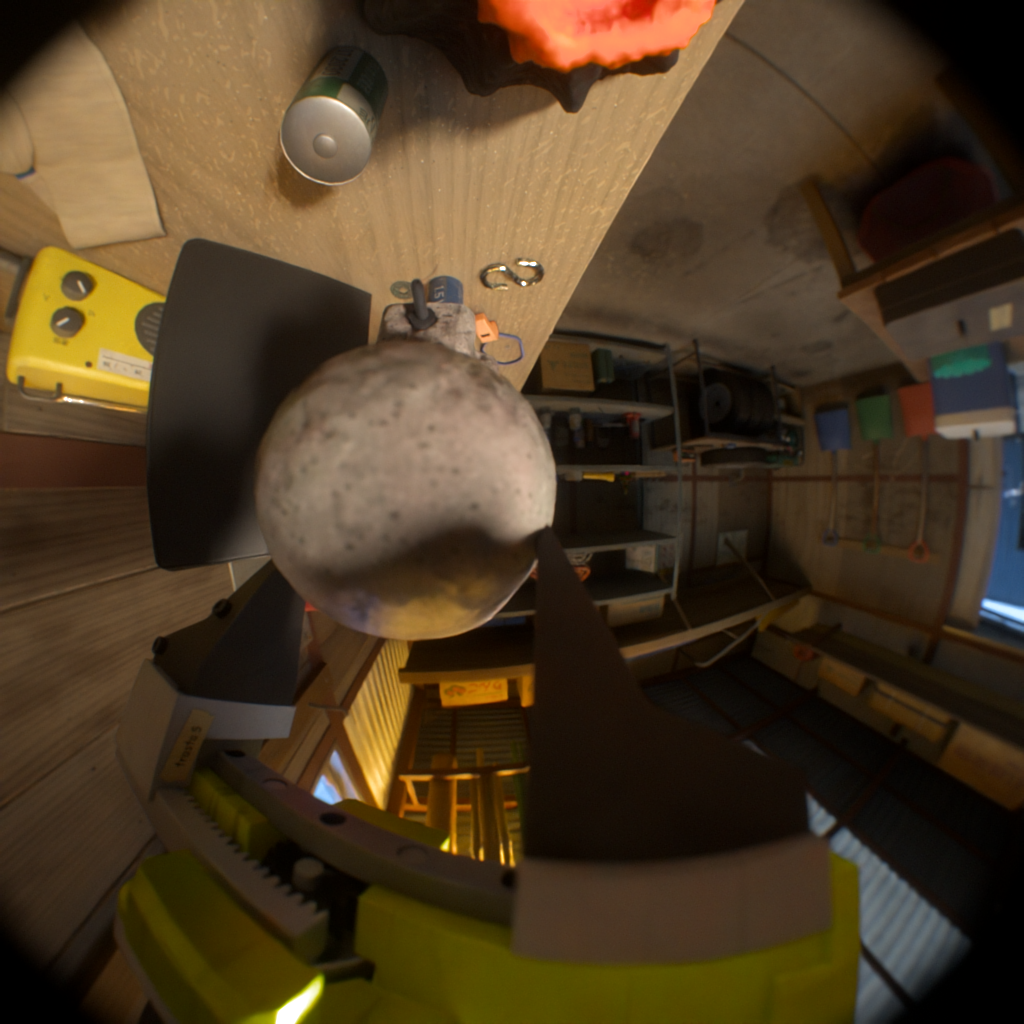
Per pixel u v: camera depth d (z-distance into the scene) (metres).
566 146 0.073
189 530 0.107
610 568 1.967
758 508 2.102
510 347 0.310
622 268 0.827
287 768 0.376
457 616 0.055
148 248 0.066
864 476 1.124
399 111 0.052
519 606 1.492
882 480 0.984
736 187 0.355
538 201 0.110
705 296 0.887
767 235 0.467
